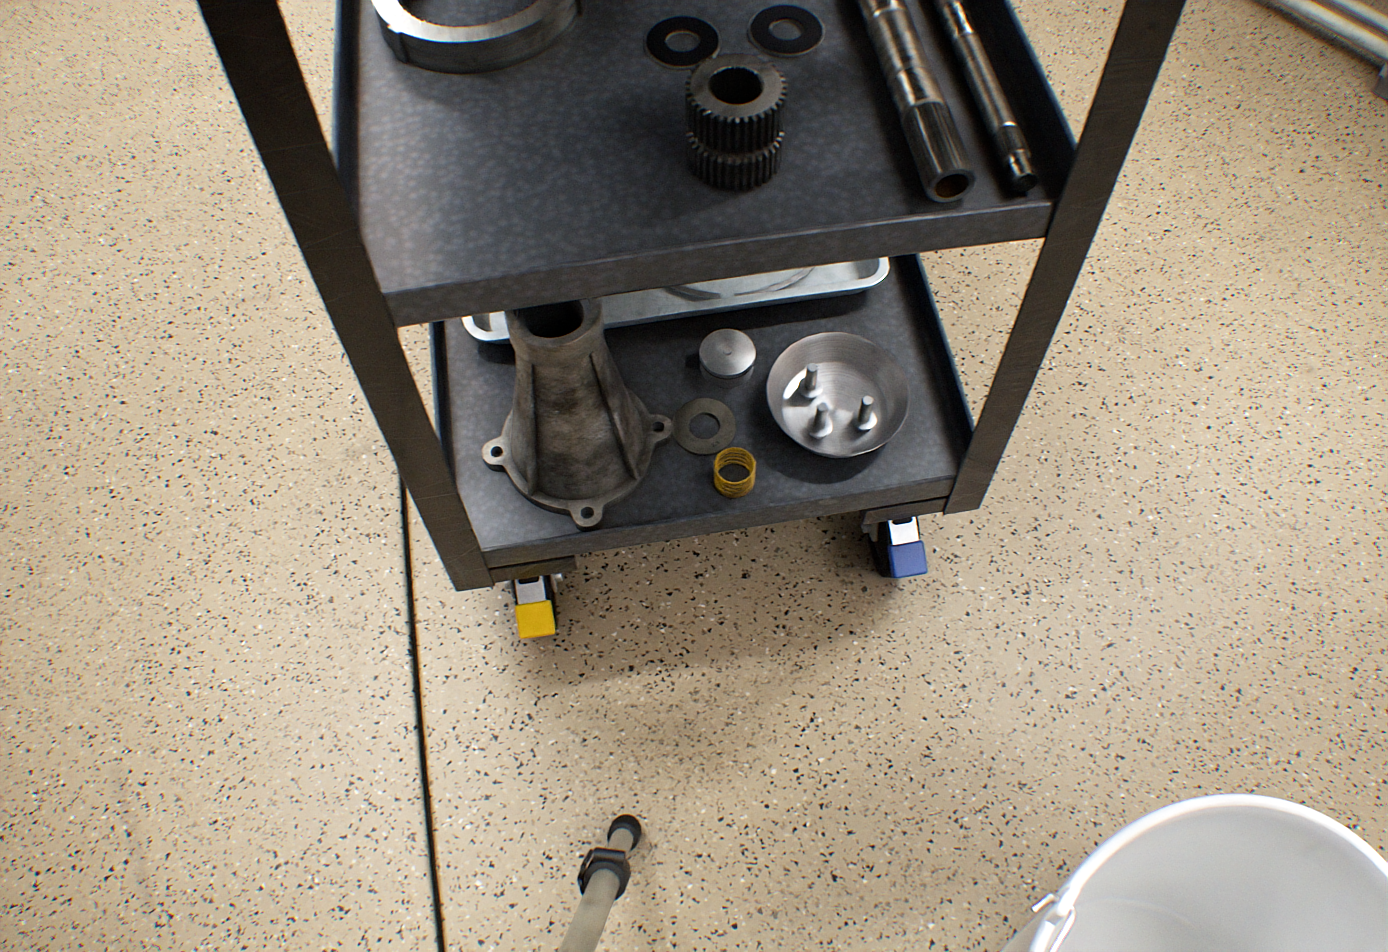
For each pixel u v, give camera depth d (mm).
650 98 749
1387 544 1141
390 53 775
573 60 767
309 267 605
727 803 1038
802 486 996
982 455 927
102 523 1170
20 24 1546
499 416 1030
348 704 1082
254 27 465
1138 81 580
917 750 1057
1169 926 970
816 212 704
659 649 1105
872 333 1066
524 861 1015
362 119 746
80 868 1005
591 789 1045
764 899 998
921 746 1059
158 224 1353
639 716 1075
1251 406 1219
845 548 1150
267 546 1157
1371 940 754
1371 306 1282
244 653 1105
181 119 1434
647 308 1078
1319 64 1471
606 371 895
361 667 1098
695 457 1010
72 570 1145
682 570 1141
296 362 1257
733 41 773
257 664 1100
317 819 1031
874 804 1035
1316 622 1104
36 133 1437
